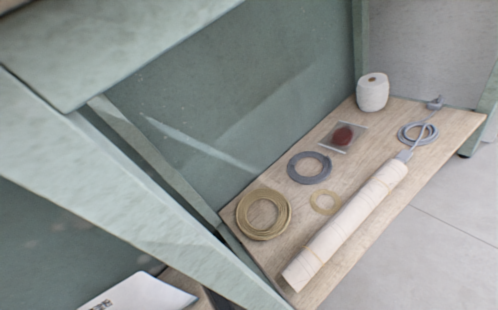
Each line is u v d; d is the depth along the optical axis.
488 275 0.574
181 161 0.646
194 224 0.189
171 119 0.578
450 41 0.684
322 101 0.892
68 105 0.100
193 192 0.637
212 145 0.684
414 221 0.709
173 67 0.528
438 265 0.619
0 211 0.463
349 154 0.725
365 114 0.816
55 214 0.520
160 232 0.158
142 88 0.510
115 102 0.492
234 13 0.555
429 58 0.752
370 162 0.676
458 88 0.747
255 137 0.770
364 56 0.817
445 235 0.657
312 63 0.774
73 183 0.114
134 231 0.146
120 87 0.485
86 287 0.646
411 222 0.711
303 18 0.675
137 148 0.496
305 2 0.656
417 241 0.672
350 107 0.870
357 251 0.531
